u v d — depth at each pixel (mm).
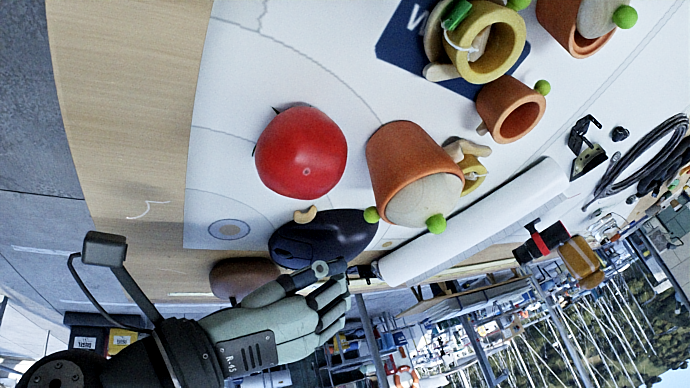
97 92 143
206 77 163
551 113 289
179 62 150
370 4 156
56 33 109
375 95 212
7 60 586
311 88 192
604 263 9452
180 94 166
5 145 778
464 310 2136
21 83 659
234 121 195
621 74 266
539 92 213
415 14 168
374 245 425
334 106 210
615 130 361
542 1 167
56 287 1664
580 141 316
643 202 1040
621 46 229
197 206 252
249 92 181
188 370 132
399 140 215
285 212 298
